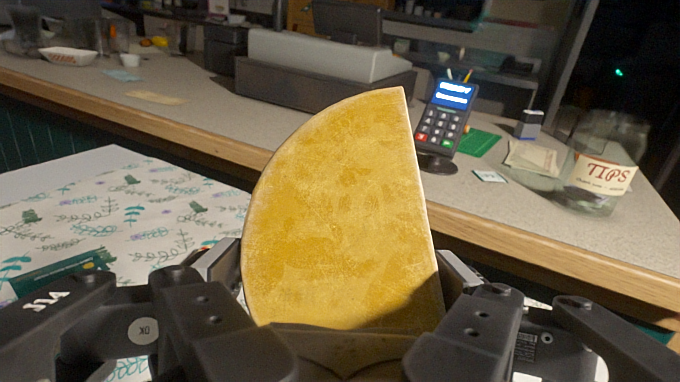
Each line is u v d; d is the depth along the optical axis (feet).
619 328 0.274
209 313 0.219
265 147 2.370
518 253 1.826
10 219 1.675
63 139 3.599
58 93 2.967
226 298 0.240
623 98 18.739
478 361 0.175
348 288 0.398
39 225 1.663
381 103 0.524
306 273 0.408
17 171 2.065
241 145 2.355
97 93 2.937
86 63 3.693
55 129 3.595
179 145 2.865
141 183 2.115
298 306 0.391
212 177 2.901
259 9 11.357
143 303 0.295
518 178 2.454
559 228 1.895
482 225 1.854
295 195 0.457
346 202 0.450
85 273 0.291
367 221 0.438
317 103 3.087
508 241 1.826
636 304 1.860
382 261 0.412
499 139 3.212
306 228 0.437
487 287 0.337
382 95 0.532
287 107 3.286
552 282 2.007
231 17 10.100
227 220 1.891
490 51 9.010
